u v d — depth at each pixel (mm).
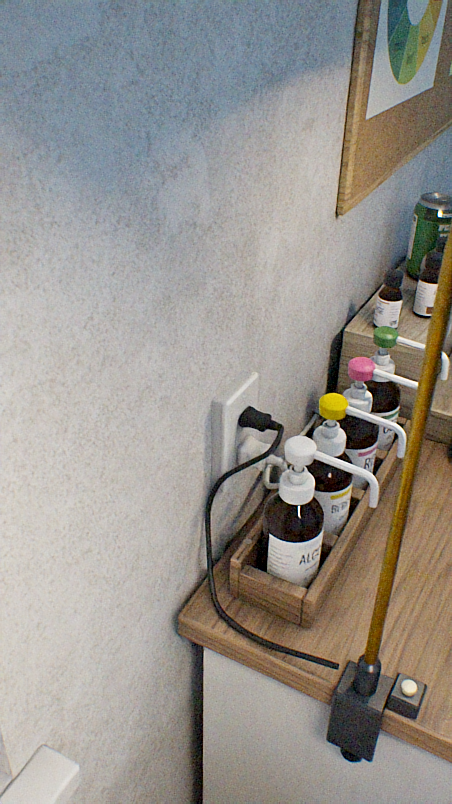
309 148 760
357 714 680
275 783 863
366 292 1126
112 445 573
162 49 486
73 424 517
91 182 459
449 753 658
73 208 451
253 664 733
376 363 905
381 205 1064
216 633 740
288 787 854
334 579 787
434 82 1086
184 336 630
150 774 867
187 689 900
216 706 842
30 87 391
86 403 524
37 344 457
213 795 950
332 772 796
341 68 777
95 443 550
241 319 728
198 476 743
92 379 522
